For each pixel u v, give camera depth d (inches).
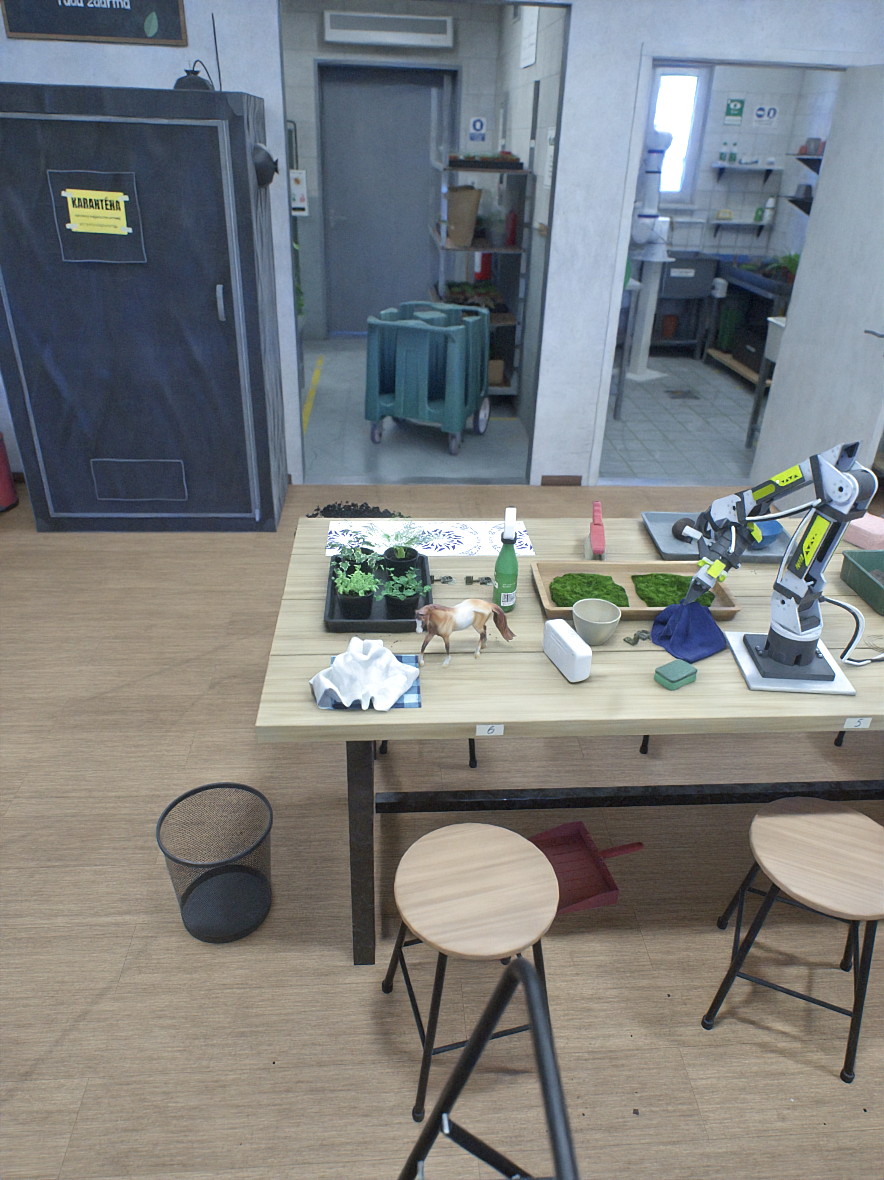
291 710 58.34
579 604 68.08
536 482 178.87
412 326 177.92
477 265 265.58
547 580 76.27
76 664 113.98
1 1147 60.05
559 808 92.55
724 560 66.31
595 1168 60.17
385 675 60.45
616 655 66.05
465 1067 39.85
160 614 126.43
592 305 161.35
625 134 147.15
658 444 206.64
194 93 118.88
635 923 79.23
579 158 148.50
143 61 136.68
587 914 79.96
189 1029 68.39
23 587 132.32
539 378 167.69
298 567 77.54
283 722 57.12
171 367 137.88
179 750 98.98
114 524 150.54
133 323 133.82
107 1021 68.76
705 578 66.09
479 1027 38.69
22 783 93.14
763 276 250.83
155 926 77.09
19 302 130.99
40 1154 59.73
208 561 142.46
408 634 67.77
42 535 149.20
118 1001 70.36
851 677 64.43
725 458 199.03
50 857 83.90
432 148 237.20
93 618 124.74
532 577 77.37
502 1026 69.56
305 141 267.16
